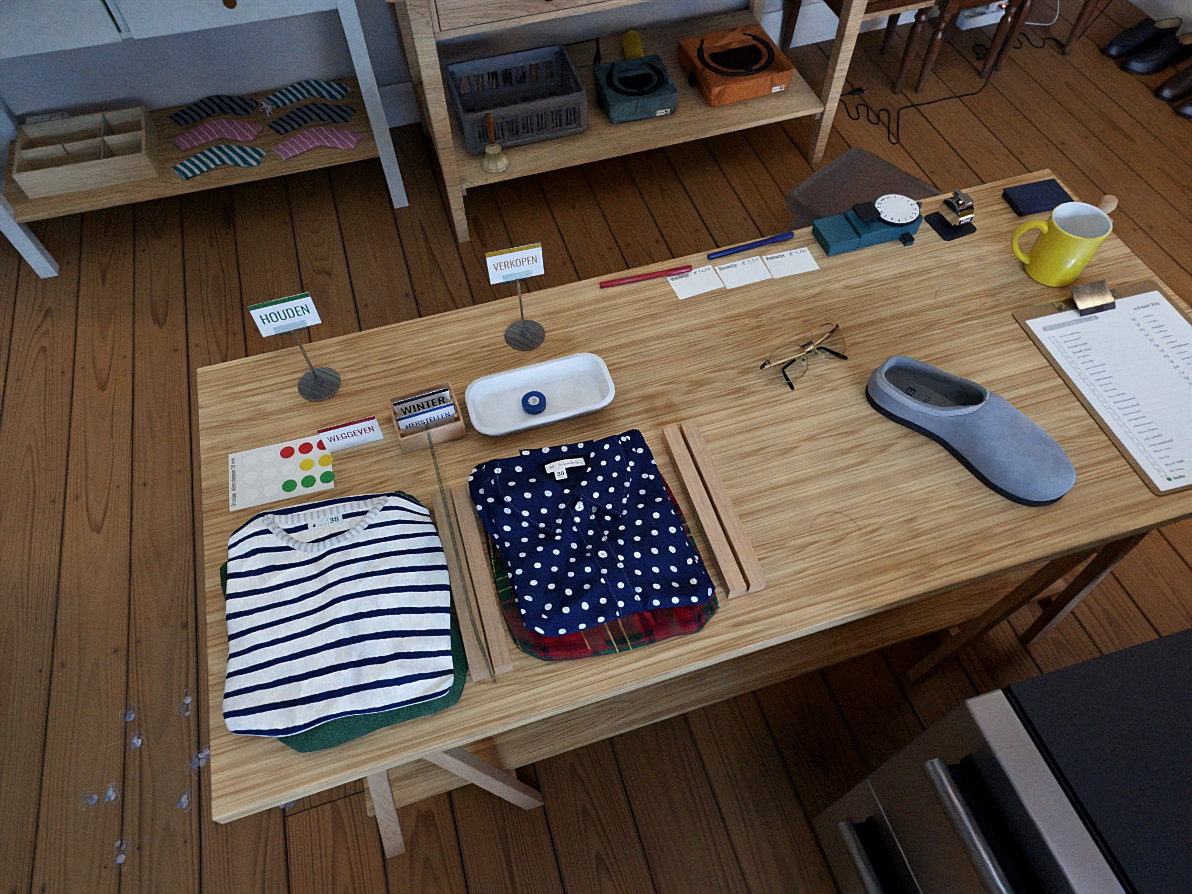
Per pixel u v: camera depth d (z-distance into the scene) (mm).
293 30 2395
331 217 2464
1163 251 2311
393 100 2639
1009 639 1685
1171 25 2859
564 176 2556
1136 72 2775
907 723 1593
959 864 906
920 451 1047
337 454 1061
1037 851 749
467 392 1077
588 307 1202
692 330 1172
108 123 2329
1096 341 1141
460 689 867
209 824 1515
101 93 2385
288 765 843
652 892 1438
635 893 1438
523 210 2469
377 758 845
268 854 1485
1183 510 993
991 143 2601
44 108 2375
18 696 1658
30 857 1494
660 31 2645
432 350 1160
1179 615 1710
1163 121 2639
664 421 1082
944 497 1009
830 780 1536
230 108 2427
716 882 1445
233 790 831
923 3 2486
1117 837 732
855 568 956
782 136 2648
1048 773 763
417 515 972
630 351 1152
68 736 1611
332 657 850
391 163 2353
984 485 1017
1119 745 775
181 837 1504
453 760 1092
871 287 1214
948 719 842
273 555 921
